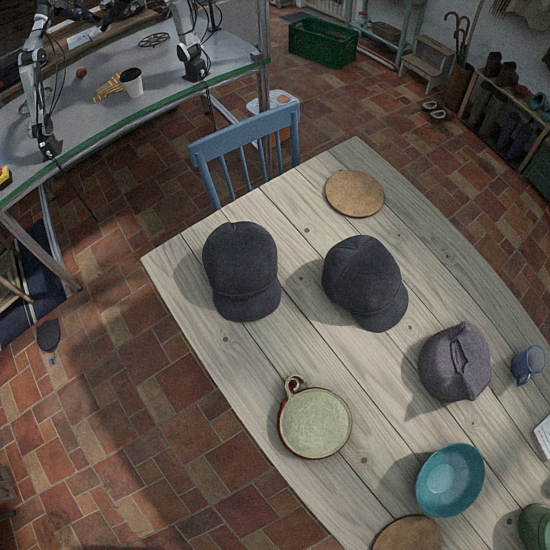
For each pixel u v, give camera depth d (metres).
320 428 0.727
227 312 0.903
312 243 1.002
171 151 2.223
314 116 2.326
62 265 1.633
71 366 1.612
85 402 1.530
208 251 0.860
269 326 0.901
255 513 1.300
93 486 1.333
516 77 1.767
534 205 1.973
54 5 0.796
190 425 1.489
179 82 1.240
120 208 2.033
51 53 1.528
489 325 0.870
